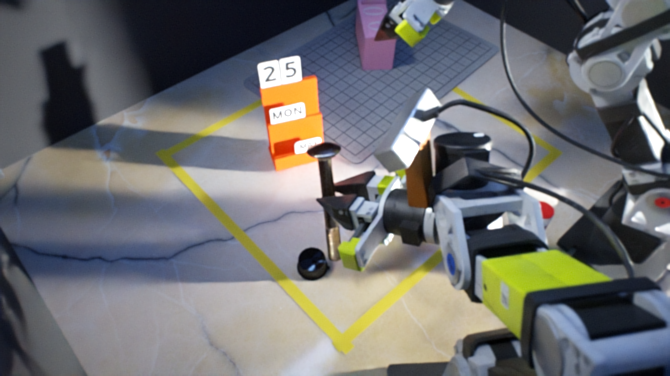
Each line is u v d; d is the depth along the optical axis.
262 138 0.842
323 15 1.076
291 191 0.772
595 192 0.781
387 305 0.655
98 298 0.654
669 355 0.258
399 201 0.530
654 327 0.281
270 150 0.800
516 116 0.887
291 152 0.796
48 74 0.747
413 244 0.523
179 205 0.751
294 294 0.663
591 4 0.909
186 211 0.744
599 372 0.254
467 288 0.430
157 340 0.620
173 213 0.742
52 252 0.696
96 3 0.732
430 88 0.926
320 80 0.935
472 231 0.440
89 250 0.700
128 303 0.651
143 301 0.653
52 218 0.732
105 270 0.680
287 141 0.778
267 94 0.727
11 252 0.662
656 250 0.662
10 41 0.682
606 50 0.510
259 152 0.822
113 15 0.760
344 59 0.976
